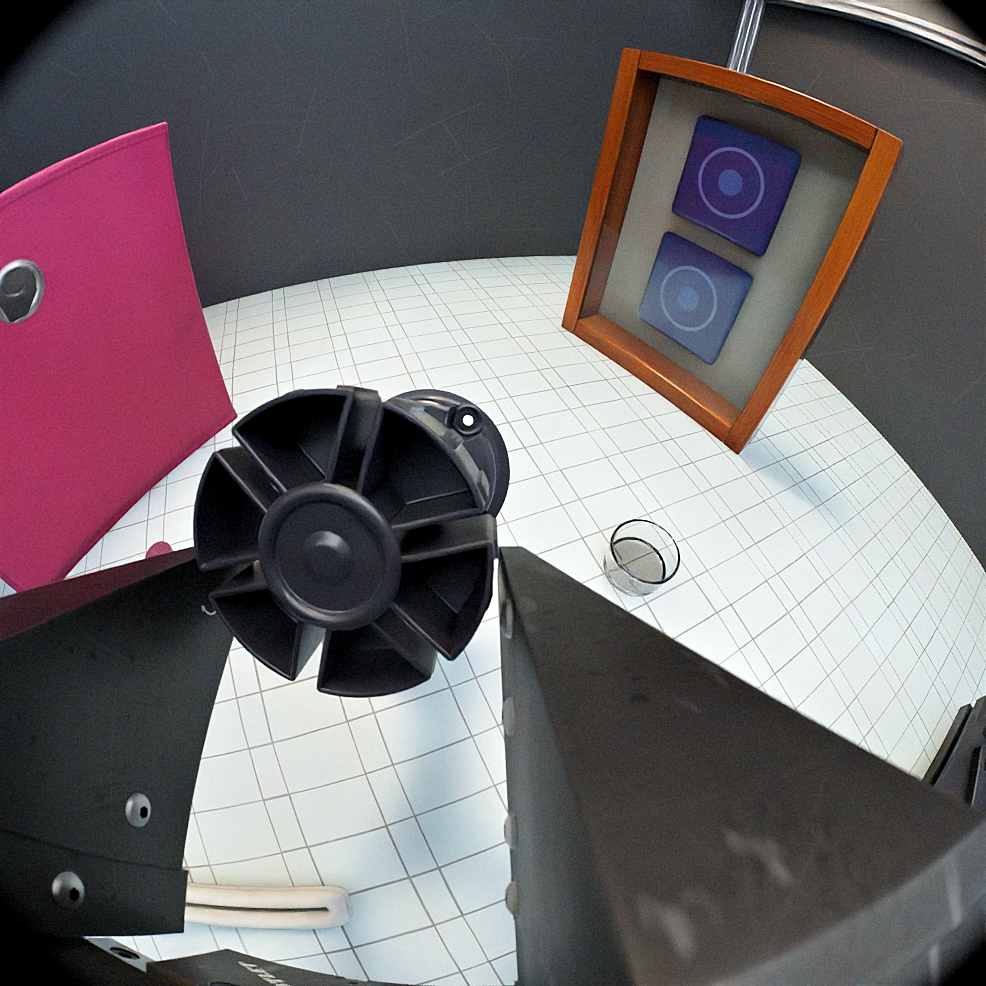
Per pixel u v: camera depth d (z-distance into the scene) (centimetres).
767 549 35.6
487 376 45.3
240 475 7.0
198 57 24.4
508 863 19.3
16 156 18.1
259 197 42.9
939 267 34.8
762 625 30.7
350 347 46.2
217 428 35.9
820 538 37.3
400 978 13.8
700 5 35.7
